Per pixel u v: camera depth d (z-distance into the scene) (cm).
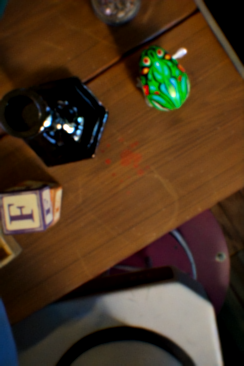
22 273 50.7
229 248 126.8
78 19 47.5
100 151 48.9
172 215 49.5
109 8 45.4
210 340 57.0
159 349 55.6
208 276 122.6
